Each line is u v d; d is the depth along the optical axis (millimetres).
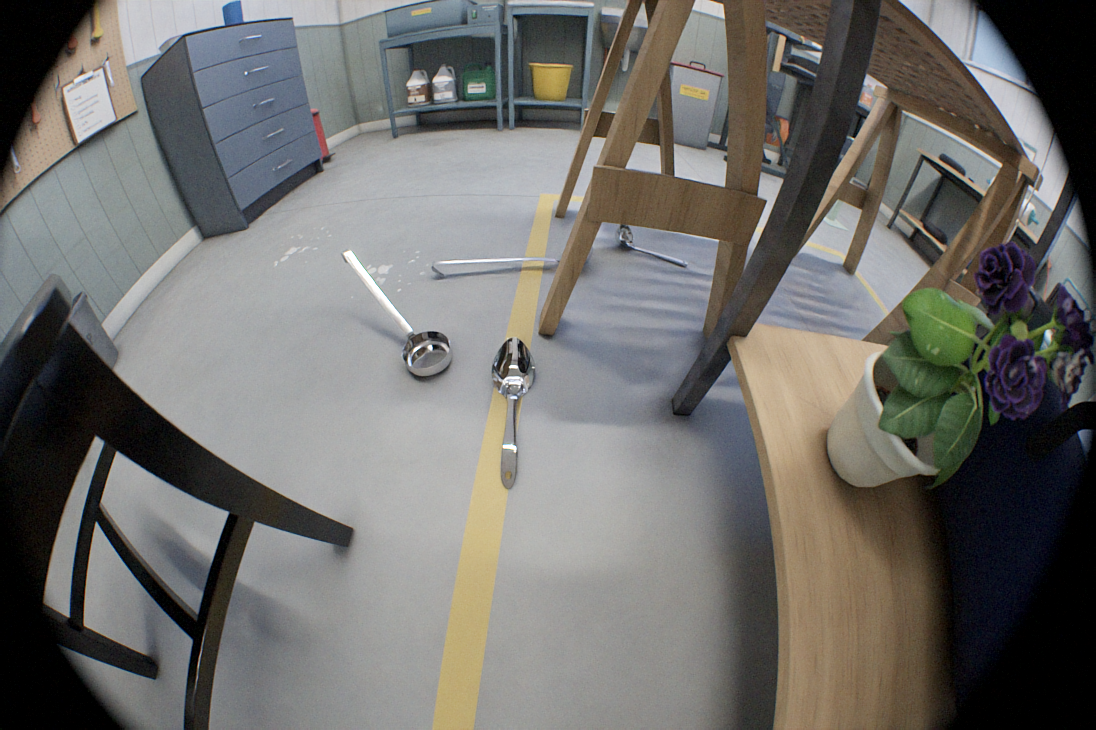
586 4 1142
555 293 538
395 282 727
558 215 934
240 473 191
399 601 315
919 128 1040
